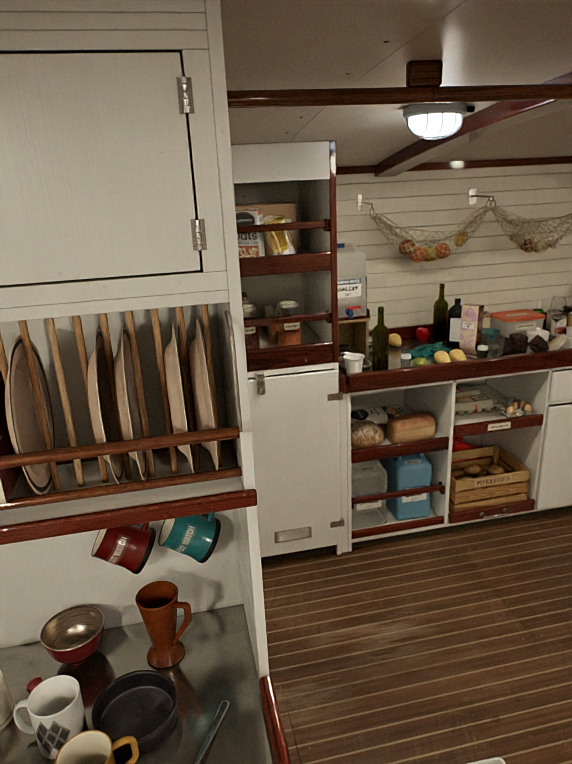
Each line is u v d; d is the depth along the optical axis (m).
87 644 1.084
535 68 1.380
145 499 0.899
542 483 2.954
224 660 1.123
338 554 2.845
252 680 1.076
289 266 2.308
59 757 0.854
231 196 0.757
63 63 0.669
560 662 2.181
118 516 0.864
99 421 0.824
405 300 3.073
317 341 2.637
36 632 1.183
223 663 1.116
